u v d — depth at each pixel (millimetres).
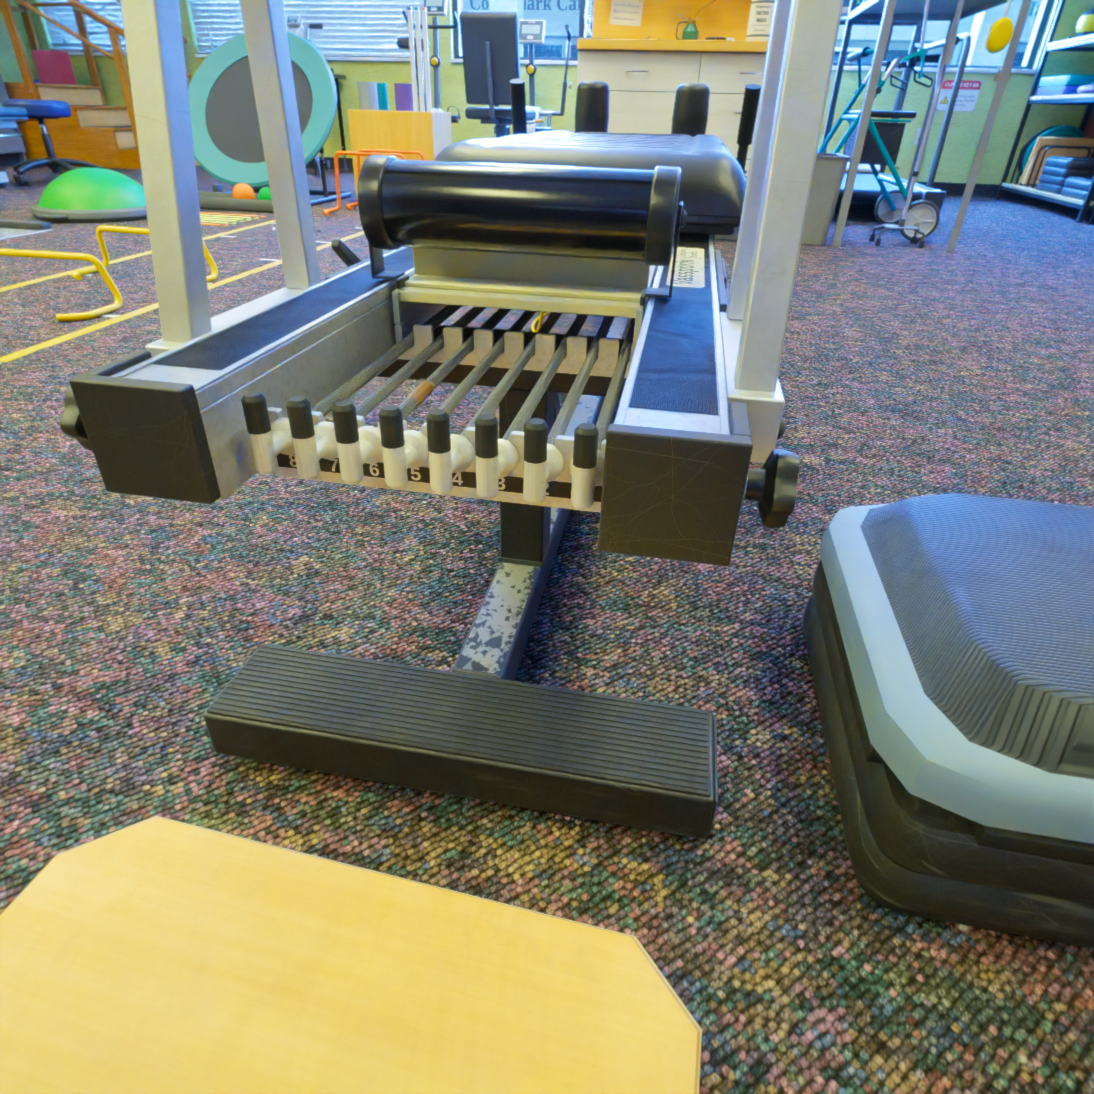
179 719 707
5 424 1327
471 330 809
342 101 6325
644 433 359
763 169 540
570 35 5298
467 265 698
